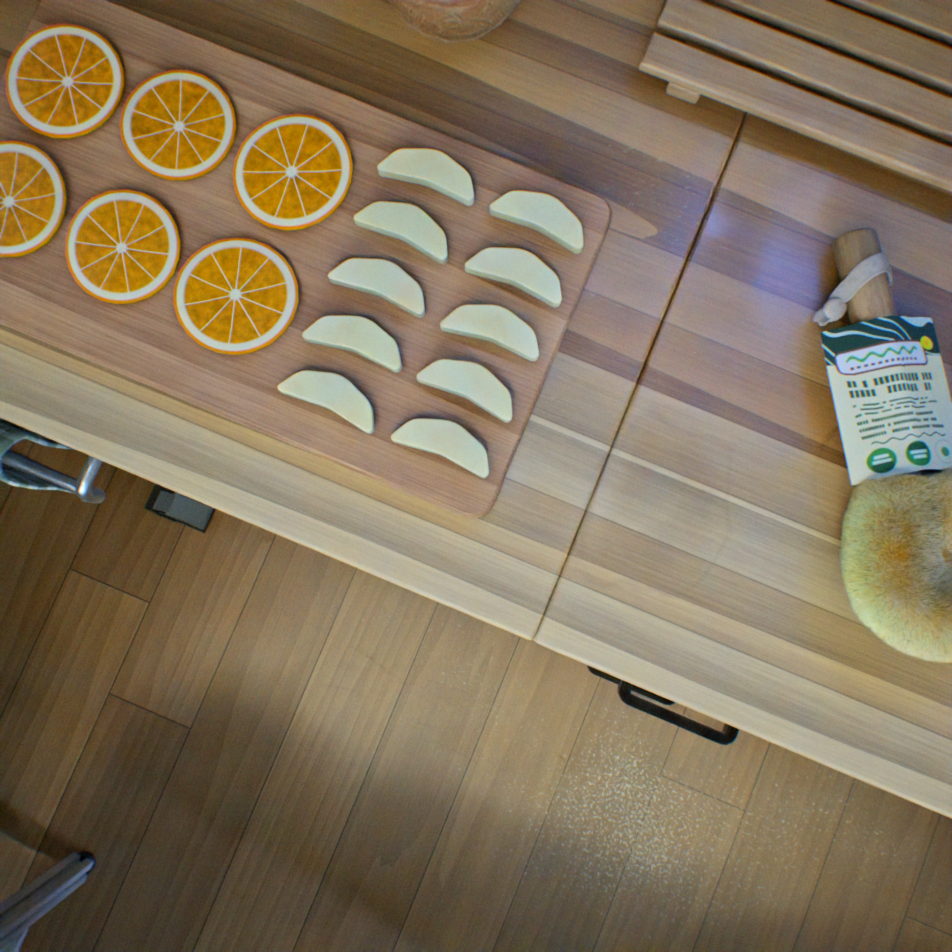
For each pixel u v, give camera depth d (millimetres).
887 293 486
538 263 489
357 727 1365
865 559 453
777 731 486
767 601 494
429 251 489
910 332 484
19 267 497
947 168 500
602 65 527
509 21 530
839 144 504
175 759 1360
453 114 524
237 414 489
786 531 498
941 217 517
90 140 505
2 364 508
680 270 515
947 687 489
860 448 476
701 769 1358
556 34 529
